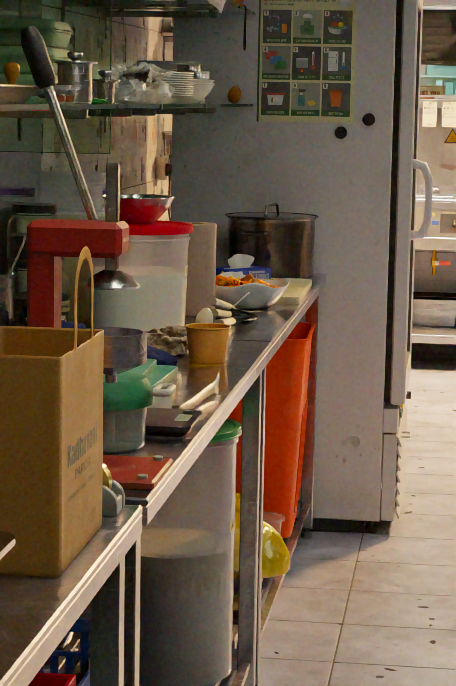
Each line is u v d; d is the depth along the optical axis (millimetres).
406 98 5553
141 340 2507
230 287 4546
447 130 9746
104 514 2310
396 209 5611
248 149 5642
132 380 2711
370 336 5673
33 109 2717
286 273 5358
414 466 6856
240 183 5660
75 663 4400
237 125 5636
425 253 9896
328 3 5544
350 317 5673
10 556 2016
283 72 5592
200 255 4425
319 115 5596
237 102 5625
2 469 2003
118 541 2216
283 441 5065
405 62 5538
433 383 8888
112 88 3519
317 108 5594
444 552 5554
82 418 2097
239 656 4064
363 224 5626
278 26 5574
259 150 5637
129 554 2458
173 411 2997
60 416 1987
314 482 5764
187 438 2855
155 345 3747
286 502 5105
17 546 2013
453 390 8683
